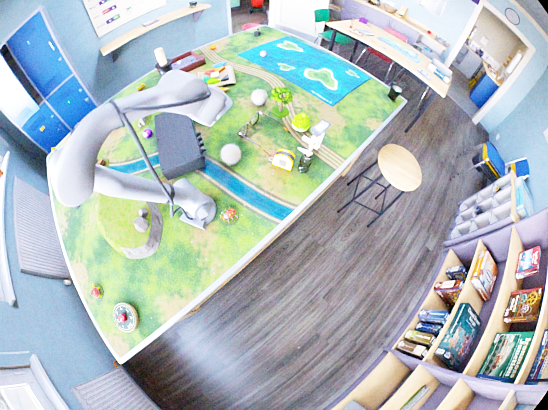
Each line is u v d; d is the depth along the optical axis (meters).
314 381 1.103
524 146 1.011
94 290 0.496
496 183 1.095
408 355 0.968
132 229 0.565
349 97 0.877
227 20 2.144
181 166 0.630
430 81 1.336
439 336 0.785
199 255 0.589
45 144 1.206
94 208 0.624
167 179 0.656
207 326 1.259
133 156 0.720
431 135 2.037
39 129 1.054
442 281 1.251
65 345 0.645
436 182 1.764
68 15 0.678
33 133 1.010
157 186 0.383
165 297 0.534
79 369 0.598
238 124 0.781
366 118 0.826
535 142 0.779
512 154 1.265
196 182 0.680
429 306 1.179
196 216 0.528
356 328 1.262
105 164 0.702
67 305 0.929
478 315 0.789
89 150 0.192
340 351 1.195
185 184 0.528
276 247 1.495
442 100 2.434
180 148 0.643
